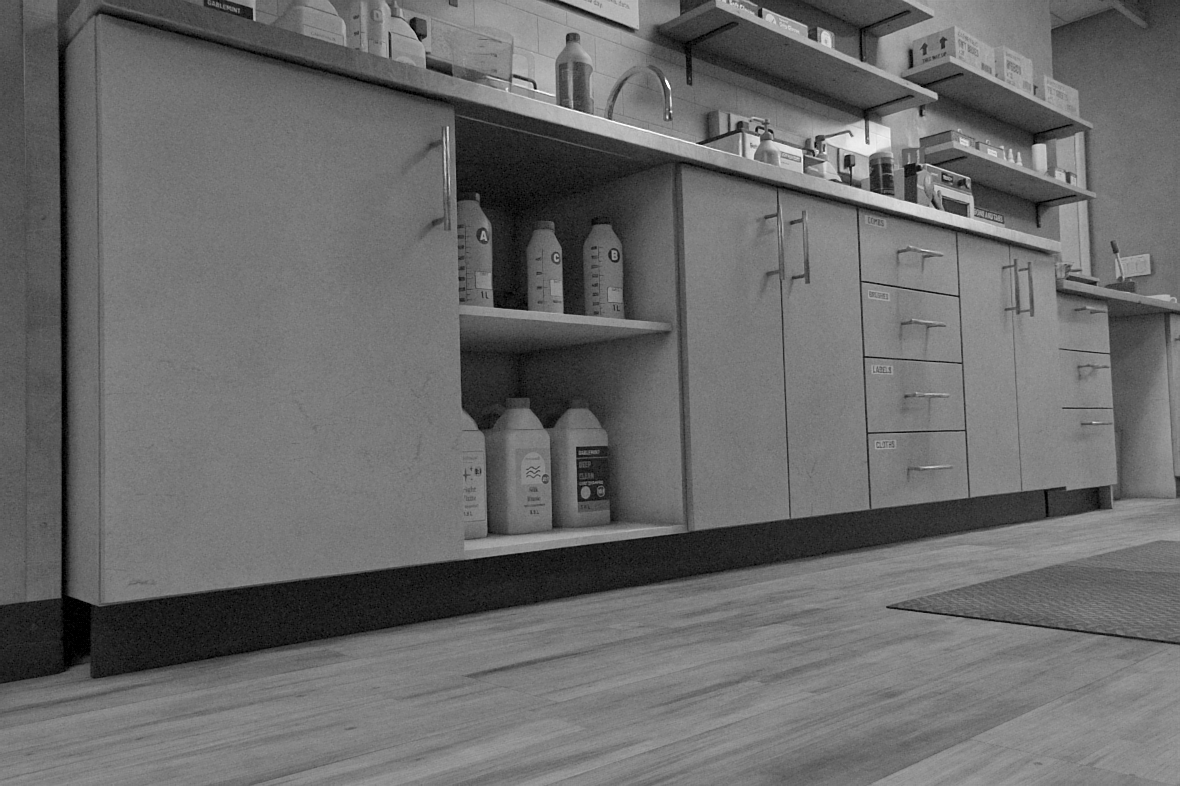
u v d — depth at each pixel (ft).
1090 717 3.192
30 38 4.394
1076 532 8.895
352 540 4.762
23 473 4.276
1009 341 9.655
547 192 7.257
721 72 9.844
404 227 5.061
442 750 3.022
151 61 4.258
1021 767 2.734
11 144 4.321
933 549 7.872
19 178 4.333
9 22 4.347
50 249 4.393
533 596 5.775
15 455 4.260
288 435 4.572
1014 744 2.934
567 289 7.357
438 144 5.150
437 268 5.183
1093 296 11.116
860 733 3.073
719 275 6.742
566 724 3.258
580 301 7.243
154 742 3.220
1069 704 3.346
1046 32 15.272
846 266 7.804
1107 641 4.319
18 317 4.298
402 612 5.180
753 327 6.962
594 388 7.116
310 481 4.633
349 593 4.981
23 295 4.316
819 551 7.721
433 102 5.228
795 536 7.523
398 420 4.971
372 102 4.978
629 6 8.977
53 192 4.415
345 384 4.784
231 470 4.384
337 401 4.750
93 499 4.123
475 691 3.732
